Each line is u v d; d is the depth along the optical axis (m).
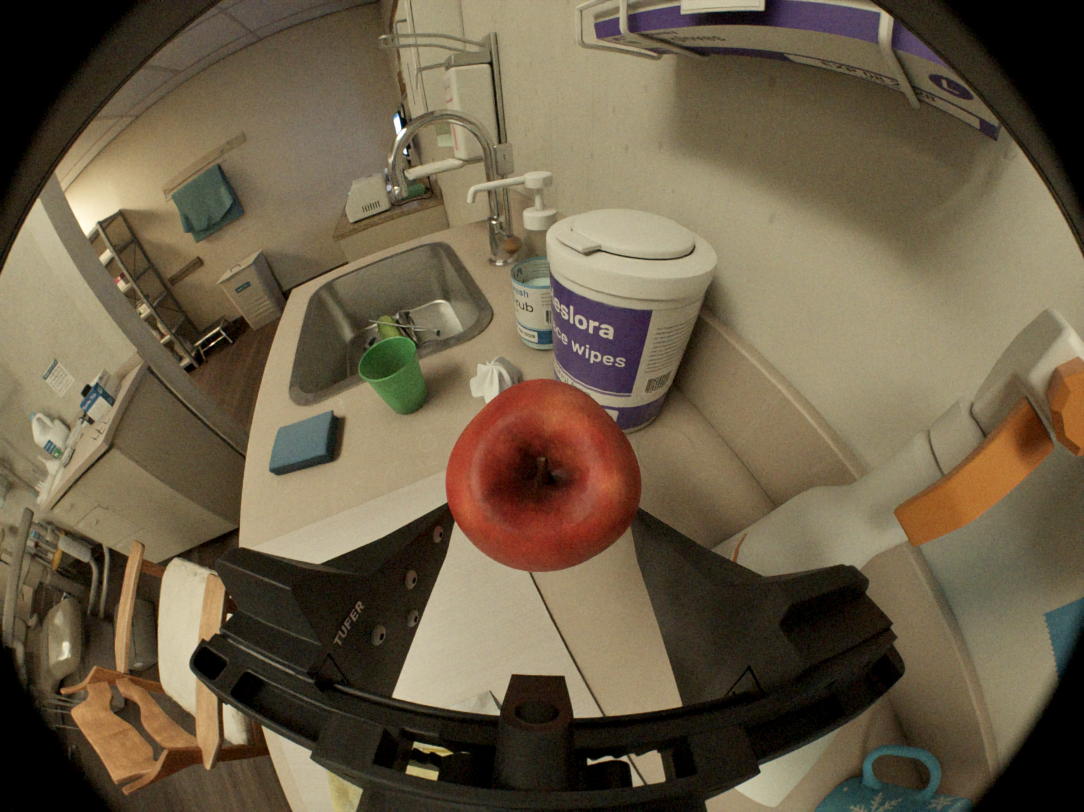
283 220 1.922
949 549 0.089
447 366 0.378
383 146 1.911
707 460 0.284
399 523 0.258
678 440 0.300
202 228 1.422
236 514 1.012
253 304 2.012
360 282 0.602
